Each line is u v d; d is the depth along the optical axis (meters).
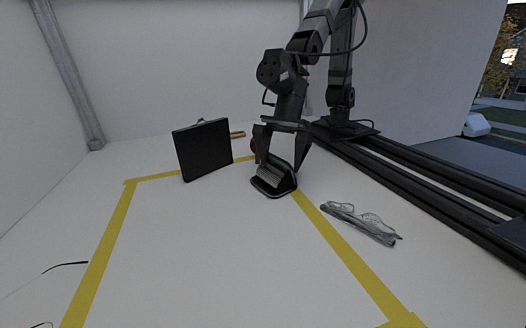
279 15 0.929
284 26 0.952
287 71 0.418
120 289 0.322
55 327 0.282
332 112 0.723
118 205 0.513
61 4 0.724
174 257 0.367
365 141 0.710
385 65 1.950
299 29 0.492
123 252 0.384
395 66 1.985
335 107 0.719
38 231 0.451
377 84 2.007
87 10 0.747
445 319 0.259
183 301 0.299
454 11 1.933
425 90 2.202
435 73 2.151
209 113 1.007
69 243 0.414
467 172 0.465
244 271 0.334
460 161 2.087
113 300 0.308
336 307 0.278
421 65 2.064
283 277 0.321
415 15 1.840
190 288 0.315
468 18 2.005
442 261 0.326
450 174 0.475
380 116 2.168
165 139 0.917
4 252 0.405
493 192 0.410
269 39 0.956
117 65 0.831
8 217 0.465
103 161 0.754
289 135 0.855
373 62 1.904
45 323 0.287
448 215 0.386
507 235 0.304
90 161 0.762
